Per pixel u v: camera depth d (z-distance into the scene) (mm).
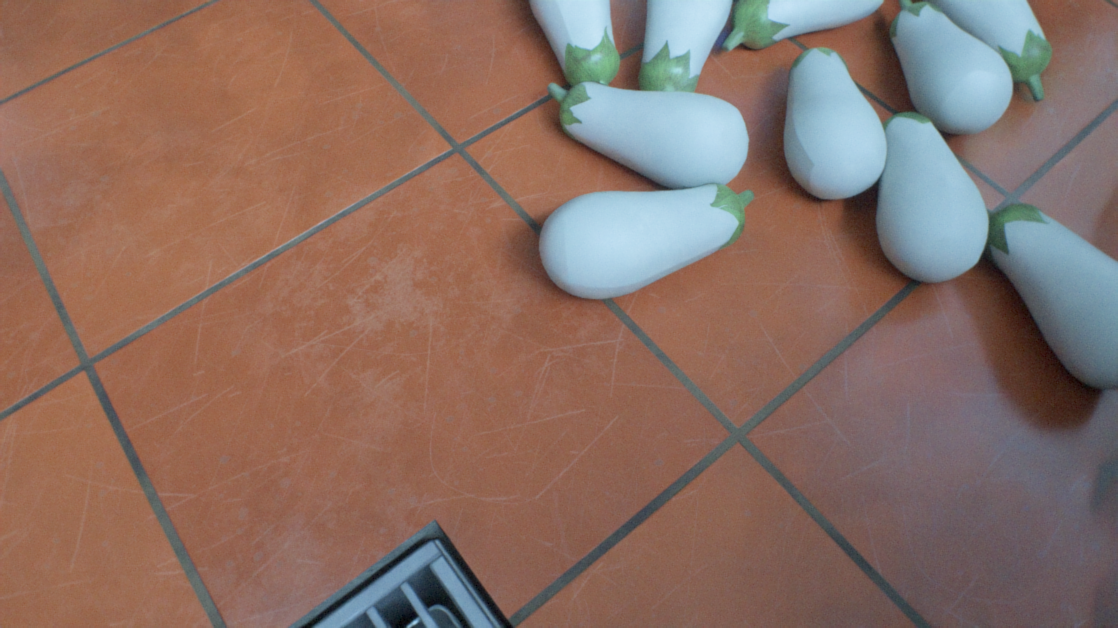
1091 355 466
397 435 491
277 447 486
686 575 444
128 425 494
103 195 599
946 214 495
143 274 558
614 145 574
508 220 583
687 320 536
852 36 698
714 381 510
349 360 520
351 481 474
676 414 498
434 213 587
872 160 538
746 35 659
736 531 457
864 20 710
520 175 607
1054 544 450
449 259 564
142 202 595
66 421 495
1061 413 496
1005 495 467
